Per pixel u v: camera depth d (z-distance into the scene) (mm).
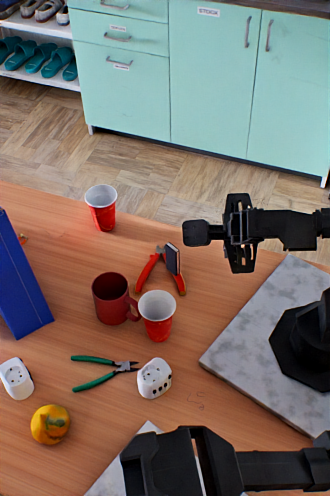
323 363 1175
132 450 661
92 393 1216
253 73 2375
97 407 1196
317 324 1189
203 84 2503
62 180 2791
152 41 2441
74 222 1536
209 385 1219
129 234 1501
